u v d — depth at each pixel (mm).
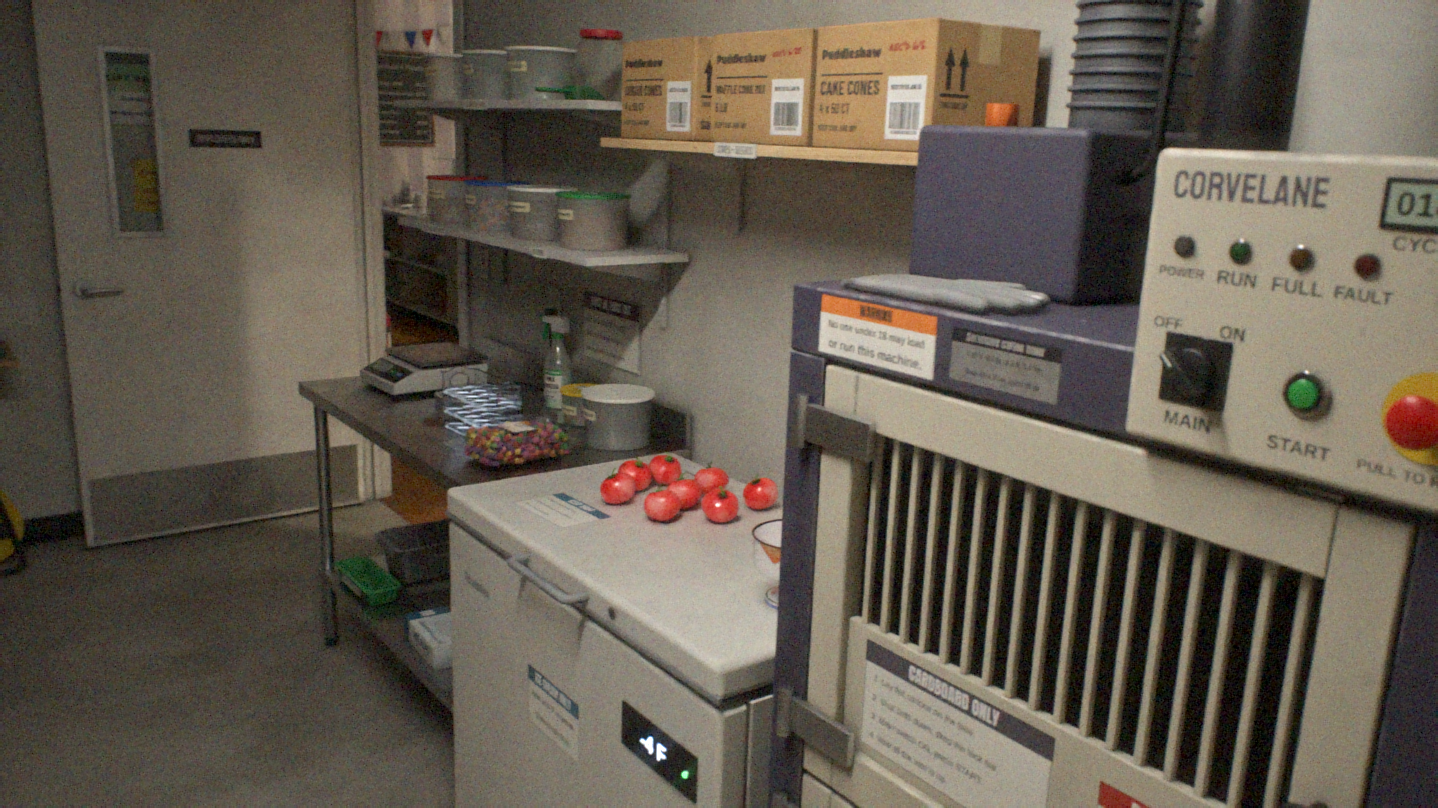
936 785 1405
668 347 2897
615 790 1973
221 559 4280
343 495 4878
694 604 1878
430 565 3482
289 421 4674
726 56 2115
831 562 1498
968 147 1462
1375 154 1490
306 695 3295
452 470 2605
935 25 1700
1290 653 1022
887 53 1787
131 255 4196
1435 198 846
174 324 4334
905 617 1421
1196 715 1715
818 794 1576
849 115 1874
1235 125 1251
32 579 4037
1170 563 1114
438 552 3485
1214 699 1089
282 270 4531
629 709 1892
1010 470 1237
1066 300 1370
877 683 1472
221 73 4249
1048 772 1259
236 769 2910
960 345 1274
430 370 3303
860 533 1482
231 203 4365
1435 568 901
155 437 4378
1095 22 1481
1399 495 893
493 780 2412
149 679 3355
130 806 2739
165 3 4091
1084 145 1325
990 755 1326
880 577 1621
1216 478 1043
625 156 2959
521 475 2586
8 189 4086
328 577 3493
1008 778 1308
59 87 3952
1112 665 1827
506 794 2364
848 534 1469
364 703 3262
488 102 2894
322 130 4510
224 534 4536
